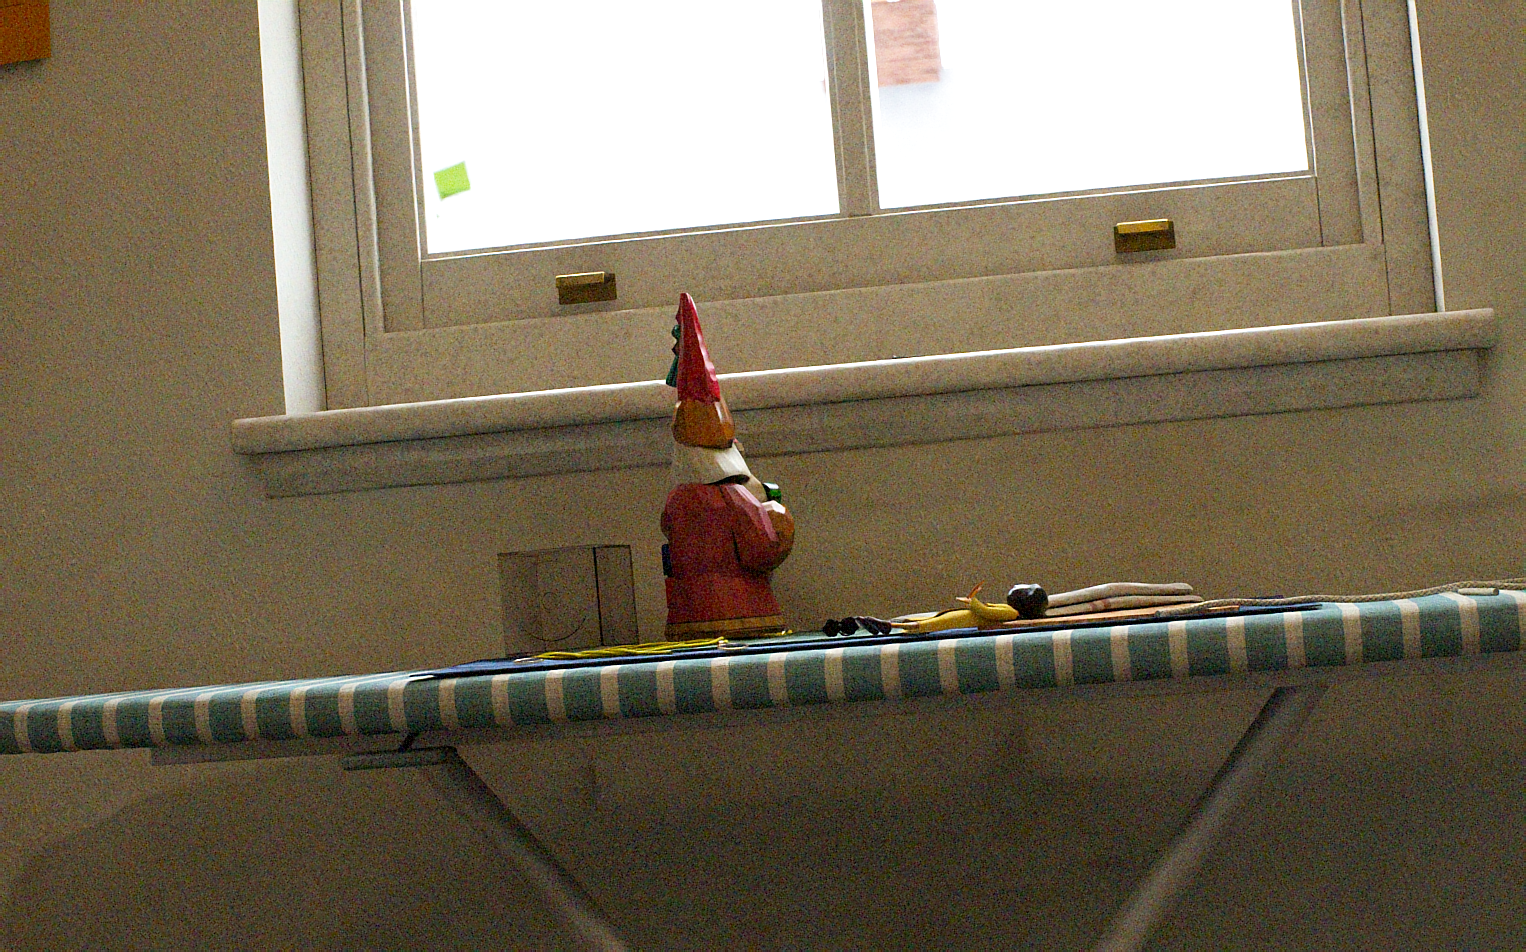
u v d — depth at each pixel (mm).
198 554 2449
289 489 2428
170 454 2452
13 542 2474
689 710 1975
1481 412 2292
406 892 2421
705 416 2230
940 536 2356
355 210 2546
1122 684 2025
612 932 2171
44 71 2471
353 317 2542
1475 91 2292
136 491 2457
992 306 2460
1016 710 2346
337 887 2430
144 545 2456
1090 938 2337
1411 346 2263
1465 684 2293
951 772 2354
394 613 2423
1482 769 2291
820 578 2370
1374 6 2412
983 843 2350
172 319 2452
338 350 2544
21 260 2473
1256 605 2013
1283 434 2315
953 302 2465
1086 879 2338
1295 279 2422
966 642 1944
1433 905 2297
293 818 2436
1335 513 2309
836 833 2368
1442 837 2296
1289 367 2295
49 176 2470
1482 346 2266
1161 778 2329
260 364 2441
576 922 2171
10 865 2474
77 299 2465
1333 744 2309
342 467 2413
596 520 2398
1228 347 2282
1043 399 2326
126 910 2458
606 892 2396
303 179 2530
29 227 2472
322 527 2432
